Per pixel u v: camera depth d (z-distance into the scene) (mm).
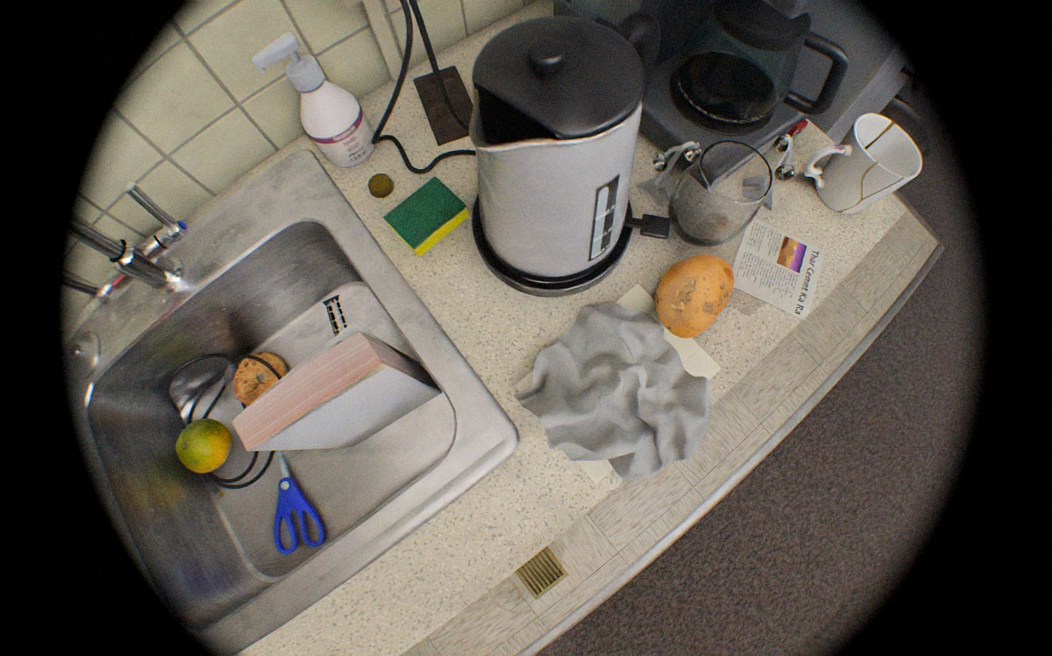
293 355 613
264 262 506
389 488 552
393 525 380
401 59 536
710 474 1207
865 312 1333
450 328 439
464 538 377
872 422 1223
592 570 1143
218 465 538
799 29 337
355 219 479
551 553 1161
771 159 488
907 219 1435
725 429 1245
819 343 1310
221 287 487
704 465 1216
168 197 461
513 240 369
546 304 443
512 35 269
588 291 445
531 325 436
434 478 392
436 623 355
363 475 558
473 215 453
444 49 566
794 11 252
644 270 450
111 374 452
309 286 596
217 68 387
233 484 558
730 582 1112
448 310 445
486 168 306
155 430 533
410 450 566
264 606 358
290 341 620
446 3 505
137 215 446
